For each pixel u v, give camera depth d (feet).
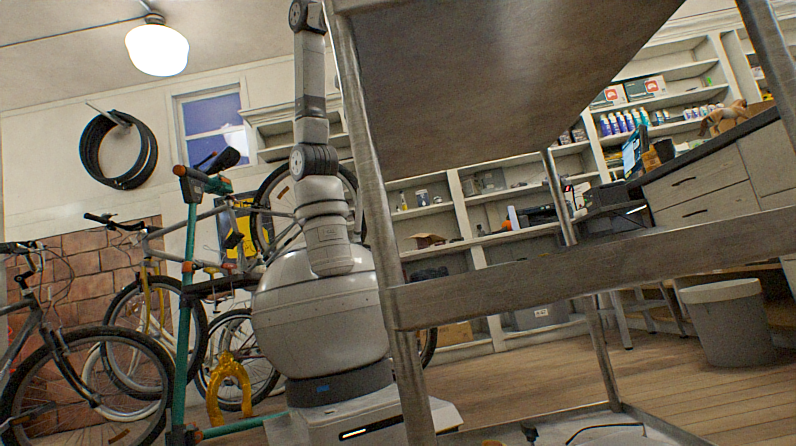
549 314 10.323
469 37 1.733
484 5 1.553
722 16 12.192
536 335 10.145
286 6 11.485
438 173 11.883
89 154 12.723
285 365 4.615
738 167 5.718
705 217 6.501
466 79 2.077
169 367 6.848
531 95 2.416
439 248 10.429
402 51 1.735
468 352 10.120
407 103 2.203
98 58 11.996
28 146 13.340
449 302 1.261
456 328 10.376
